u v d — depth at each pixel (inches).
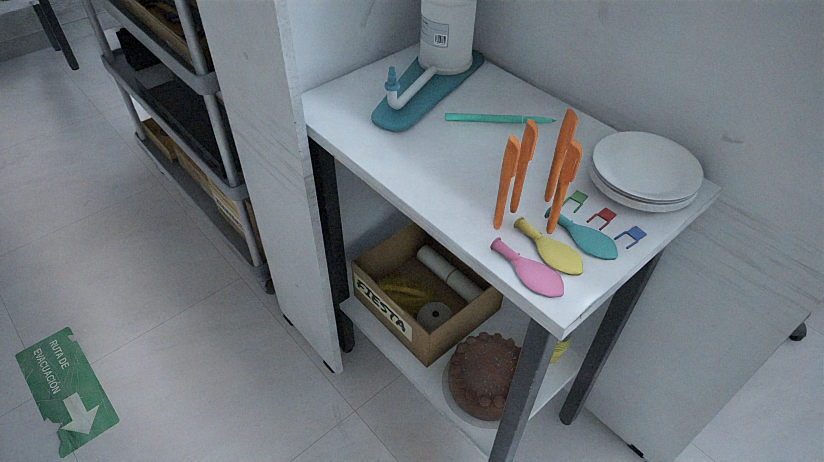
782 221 28.48
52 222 66.29
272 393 51.49
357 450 47.94
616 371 44.73
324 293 43.10
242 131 39.07
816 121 25.08
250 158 40.64
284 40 27.92
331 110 33.87
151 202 68.83
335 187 39.07
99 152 75.44
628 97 31.82
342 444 48.28
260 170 40.22
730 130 28.26
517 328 46.46
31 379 52.19
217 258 62.70
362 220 48.33
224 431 48.96
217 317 57.22
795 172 26.84
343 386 52.05
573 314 23.70
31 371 52.77
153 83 57.23
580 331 45.79
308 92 35.20
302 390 51.73
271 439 48.52
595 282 24.91
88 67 90.41
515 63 37.09
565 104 34.59
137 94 54.41
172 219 66.85
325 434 48.88
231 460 47.23
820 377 53.24
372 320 46.85
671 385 40.63
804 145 25.95
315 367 53.39
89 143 76.77
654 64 29.66
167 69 59.13
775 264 29.91
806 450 48.37
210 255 62.99
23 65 90.62
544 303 24.08
